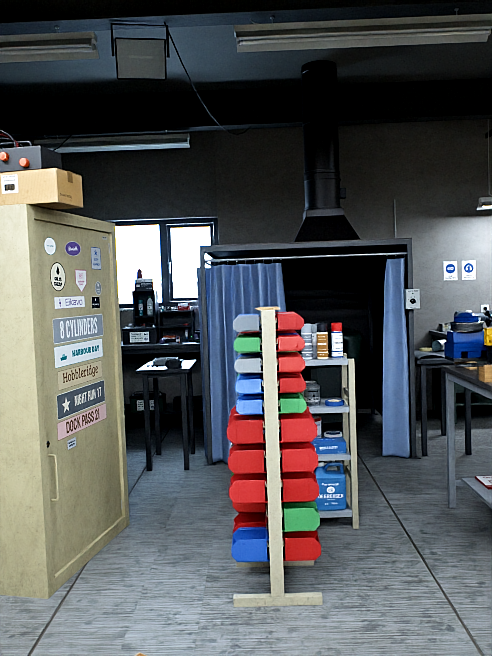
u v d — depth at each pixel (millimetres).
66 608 2846
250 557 2799
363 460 5076
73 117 6257
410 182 6832
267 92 6208
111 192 6897
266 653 2438
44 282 3007
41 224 2992
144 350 6313
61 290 3161
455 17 3686
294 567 3179
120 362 3784
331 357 3728
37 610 2837
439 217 6848
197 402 6485
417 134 6801
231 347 5127
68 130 6265
